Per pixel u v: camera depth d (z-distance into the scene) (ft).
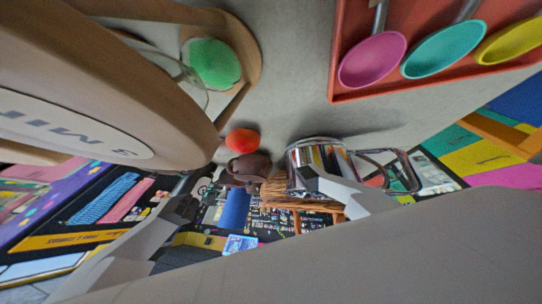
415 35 0.259
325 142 0.521
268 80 0.383
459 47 0.252
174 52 0.331
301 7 0.242
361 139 0.634
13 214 7.025
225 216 1.406
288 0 0.235
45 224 3.400
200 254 13.606
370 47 0.278
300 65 0.337
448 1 0.216
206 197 14.126
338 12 0.220
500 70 0.277
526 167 2.085
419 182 0.384
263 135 0.667
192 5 0.250
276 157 0.928
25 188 6.866
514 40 0.249
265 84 0.396
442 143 3.259
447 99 0.396
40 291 6.767
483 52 0.248
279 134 0.647
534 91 1.951
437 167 3.347
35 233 3.263
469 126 0.970
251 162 0.735
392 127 0.535
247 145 0.541
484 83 0.344
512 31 0.219
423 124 0.505
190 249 14.835
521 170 2.135
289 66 0.341
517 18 0.228
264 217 16.537
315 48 0.300
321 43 0.290
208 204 13.660
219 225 1.358
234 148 0.554
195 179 0.944
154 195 5.965
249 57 0.304
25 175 6.723
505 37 0.250
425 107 0.430
